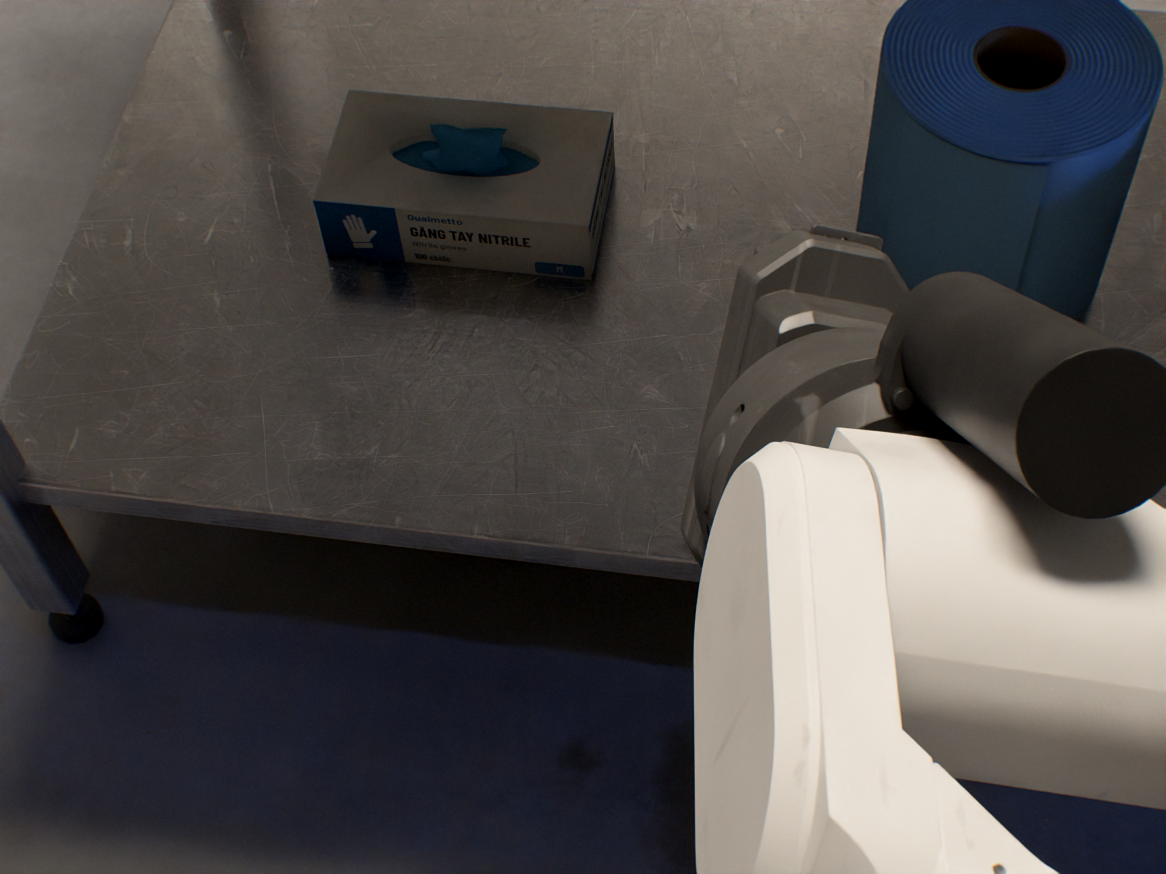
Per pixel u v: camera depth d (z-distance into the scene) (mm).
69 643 1415
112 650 1411
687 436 1243
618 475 1226
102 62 1808
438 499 1221
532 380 1277
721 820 332
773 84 1442
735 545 360
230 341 1310
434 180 1308
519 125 1337
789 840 299
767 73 1450
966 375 356
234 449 1253
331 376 1287
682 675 1377
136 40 1825
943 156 1126
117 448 1258
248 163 1415
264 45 1494
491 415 1261
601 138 1326
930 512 343
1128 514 359
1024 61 1193
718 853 330
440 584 1434
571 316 1310
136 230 1378
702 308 1309
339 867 1298
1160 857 1277
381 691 1380
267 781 1340
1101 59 1150
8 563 1312
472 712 1366
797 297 514
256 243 1365
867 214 1260
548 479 1227
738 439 441
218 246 1365
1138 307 1293
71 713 1380
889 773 299
